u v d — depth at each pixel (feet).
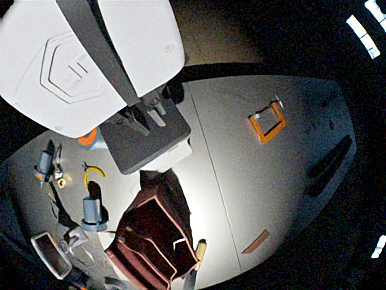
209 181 1.453
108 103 0.205
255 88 1.804
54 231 0.874
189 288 0.927
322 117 2.066
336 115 2.293
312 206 1.618
